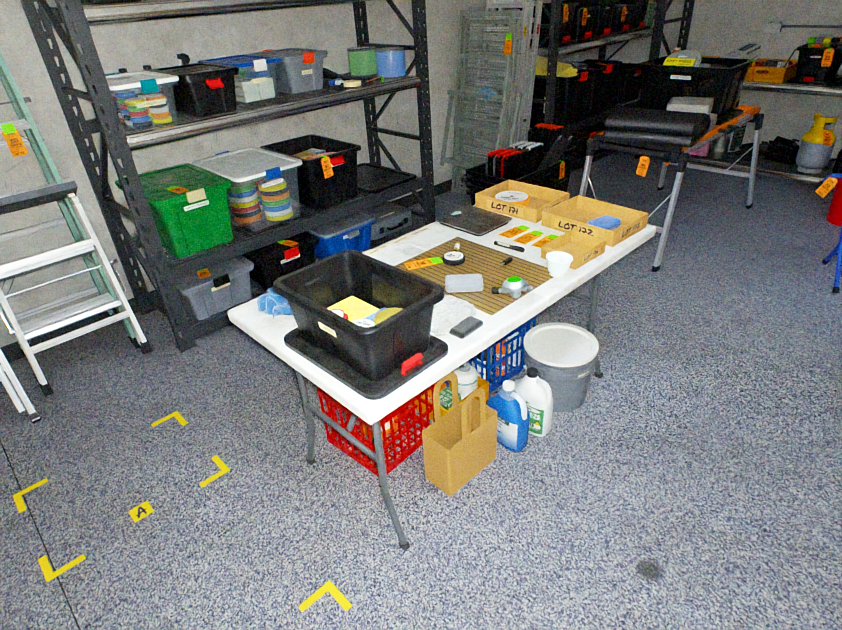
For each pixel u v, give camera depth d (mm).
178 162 3185
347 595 1708
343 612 1662
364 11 3628
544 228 2226
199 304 2944
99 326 2660
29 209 2757
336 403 2083
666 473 2049
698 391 2431
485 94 4148
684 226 3962
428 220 3928
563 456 2148
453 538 1861
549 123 4379
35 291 2900
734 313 2951
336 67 3693
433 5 4081
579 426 2285
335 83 3270
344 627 1623
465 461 1994
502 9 4312
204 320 2999
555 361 2216
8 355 2911
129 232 3129
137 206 2520
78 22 2136
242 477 2146
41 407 2587
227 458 2238
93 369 2830
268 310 1736
